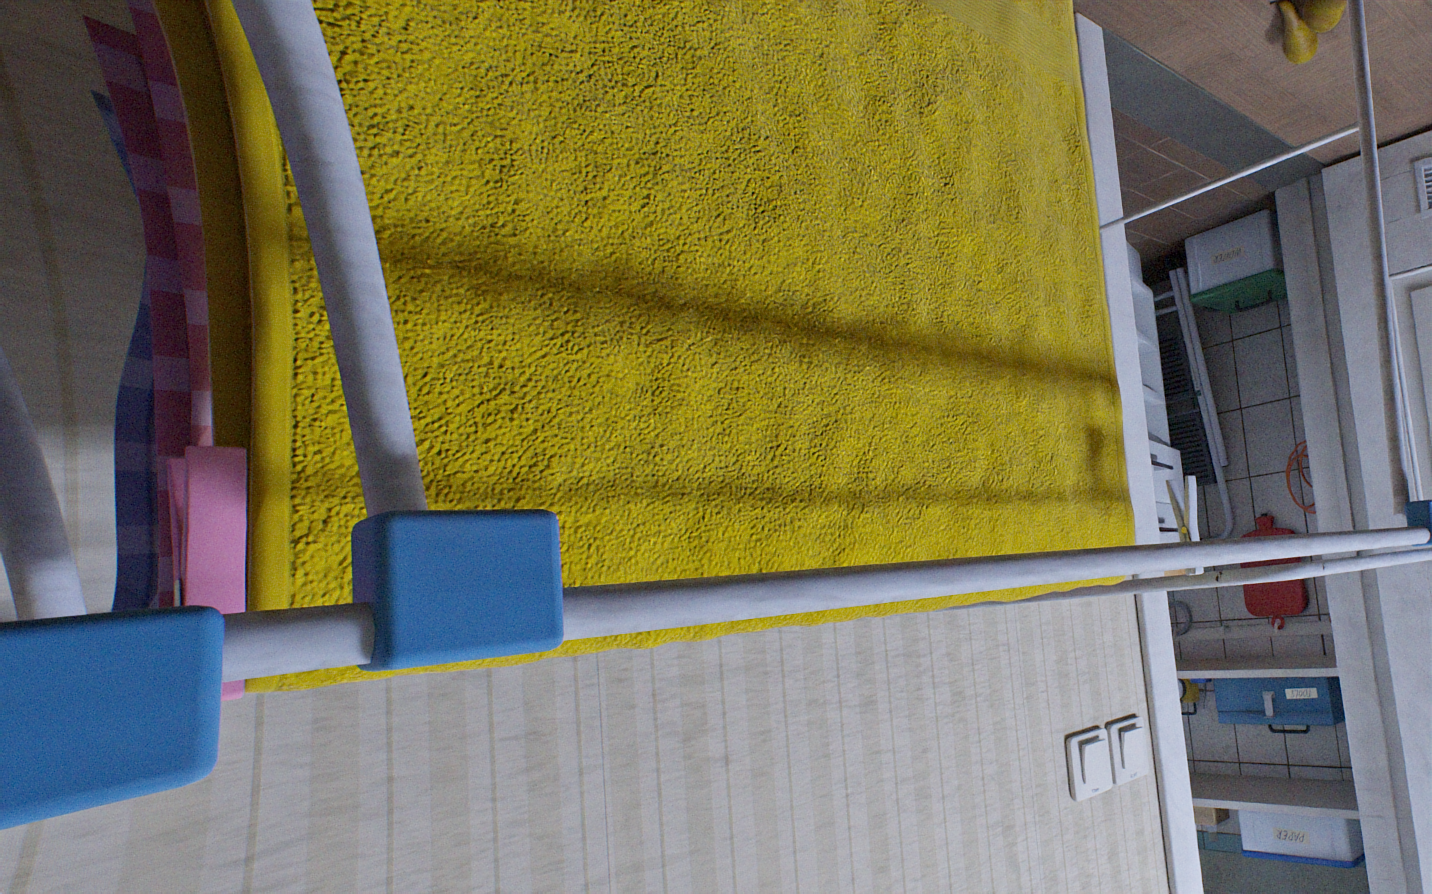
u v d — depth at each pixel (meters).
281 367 0.337
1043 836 1.231
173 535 0.280
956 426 0.582
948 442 0.574
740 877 0.909
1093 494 0.680
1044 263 0.672
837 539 0.499
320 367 0.345
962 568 0.400
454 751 0.745
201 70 0.367
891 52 0.588
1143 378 2.687
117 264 0.659
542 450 0.395
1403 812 2.169
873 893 1.021
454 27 0.396
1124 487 0.708
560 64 0.428
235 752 0.658
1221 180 1.052
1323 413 2.293
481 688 0.766
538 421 0.396
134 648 0.211
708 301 0.466
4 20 0.663
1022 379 0.634
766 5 0.517
